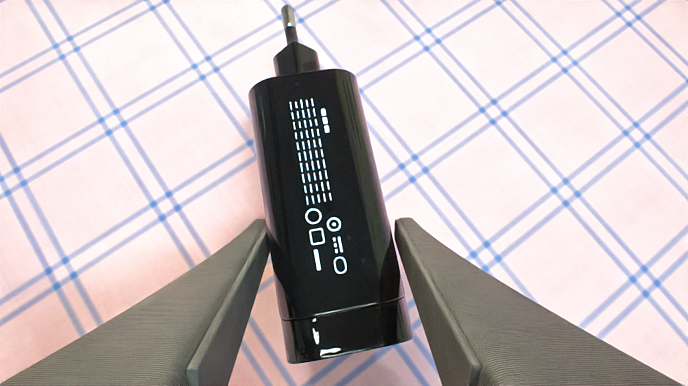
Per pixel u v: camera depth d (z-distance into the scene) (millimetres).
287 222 94
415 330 144
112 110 164
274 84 104
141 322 60
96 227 151
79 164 157
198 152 160
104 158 158
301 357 87
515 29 181
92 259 147
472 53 177
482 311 62
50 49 171
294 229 93
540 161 164
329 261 92
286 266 92
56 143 160
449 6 184
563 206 159
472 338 56
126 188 155
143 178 157
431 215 156
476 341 55
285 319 91
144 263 148
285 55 122
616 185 162
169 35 175
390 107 168
